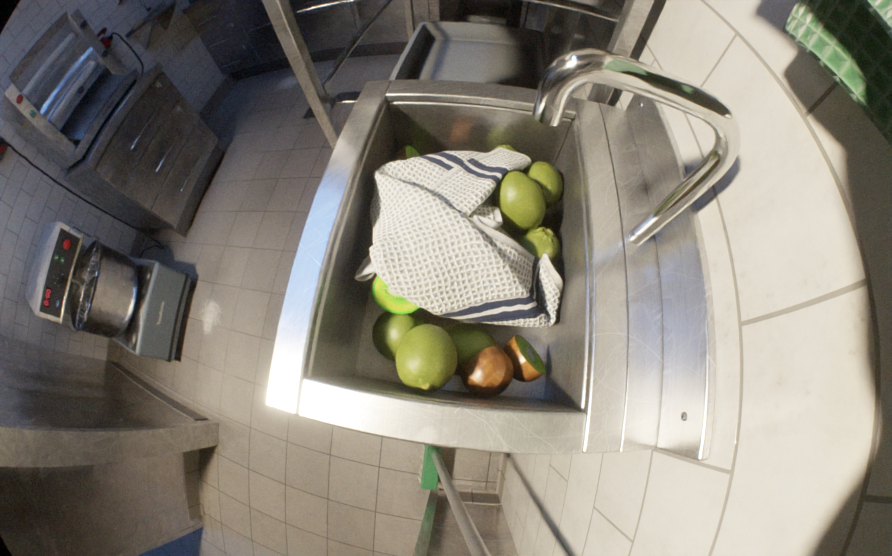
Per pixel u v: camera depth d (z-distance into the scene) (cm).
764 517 7.4
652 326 23.3
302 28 125.9
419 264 26.5
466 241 26.7
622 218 26.3
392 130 36.7
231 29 110.4
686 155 21.3
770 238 12.2
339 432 96.8
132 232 107.4
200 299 110.1
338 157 28.0
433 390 25.4
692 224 19.8
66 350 55.3
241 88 158.8
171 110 81.7
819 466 5.3
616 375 22.1
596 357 22.5
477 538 33.9
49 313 32.1
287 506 85.7
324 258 24.8
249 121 144.7
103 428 35.9
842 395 5.4
